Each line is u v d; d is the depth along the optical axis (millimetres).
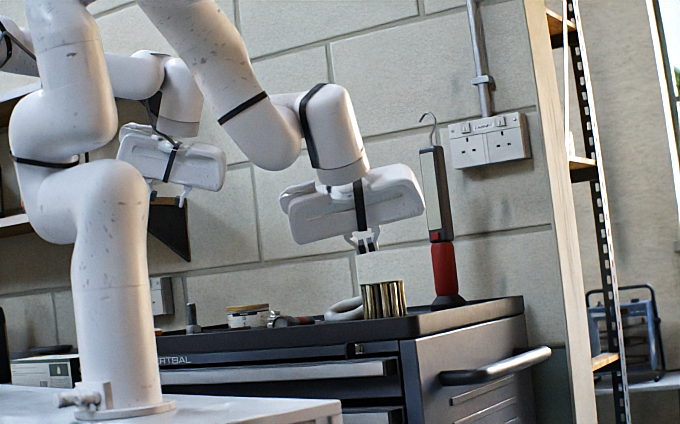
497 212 1897
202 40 1313
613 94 4345
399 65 2012
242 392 1608
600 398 4351
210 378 1604
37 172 1246
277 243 2162
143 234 1207
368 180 1476
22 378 2118
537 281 1853
